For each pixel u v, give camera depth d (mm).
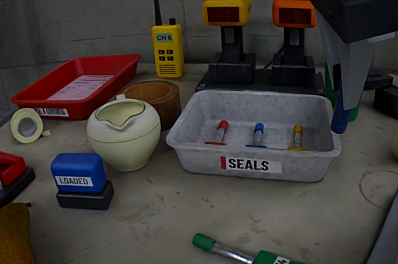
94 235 328
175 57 688
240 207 353
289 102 479
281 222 326
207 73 680
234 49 610
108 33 838
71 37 872
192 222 339
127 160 398
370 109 526
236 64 601
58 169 342
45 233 331
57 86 713
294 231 312
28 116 499
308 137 460
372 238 286
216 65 612
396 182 353
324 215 326
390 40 655
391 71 688
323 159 347
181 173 416
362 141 441
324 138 411
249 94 491
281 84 596
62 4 828
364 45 208
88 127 398
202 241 299
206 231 326
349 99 268
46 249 310
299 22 497
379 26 165
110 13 809
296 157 354
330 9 176
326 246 289
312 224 317
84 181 345
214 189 384
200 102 505
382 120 489
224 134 487
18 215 290
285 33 570
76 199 357
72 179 345
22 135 506
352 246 282
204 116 514
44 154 479
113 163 404
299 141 431
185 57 818
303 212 335
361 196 343
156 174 418
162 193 384
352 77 240
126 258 300
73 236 327
